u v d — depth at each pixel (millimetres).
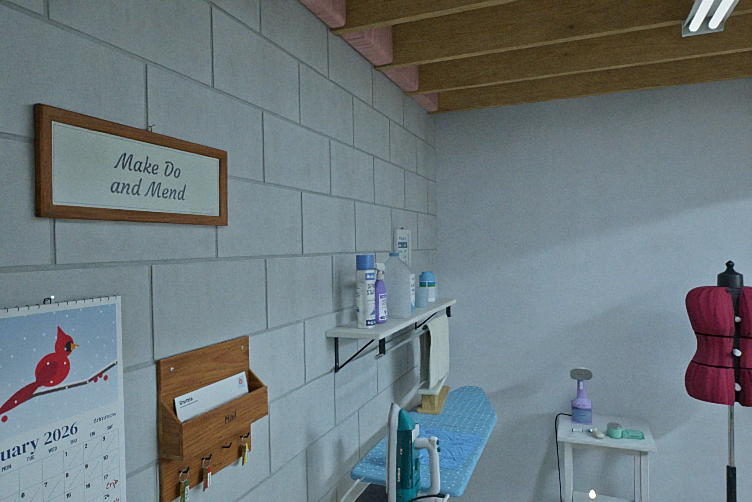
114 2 956
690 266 2600
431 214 2994
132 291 987
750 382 2165
